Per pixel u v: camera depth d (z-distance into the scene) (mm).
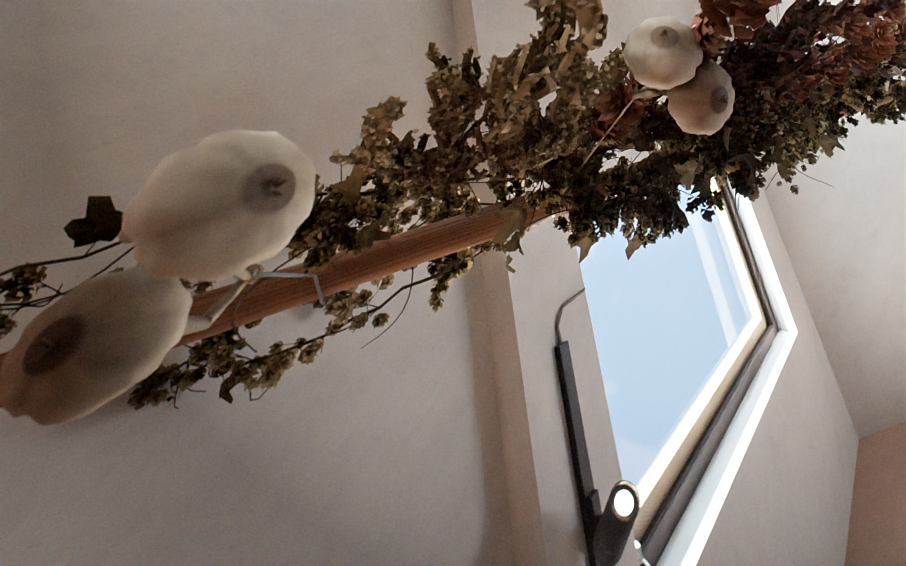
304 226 490
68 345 205
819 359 2594
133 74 745
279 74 927
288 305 528
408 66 1193
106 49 732
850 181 3083
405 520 774
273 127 875
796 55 410
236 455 652
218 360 585
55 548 512
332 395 769
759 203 2942
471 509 861
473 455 905
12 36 656
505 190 707
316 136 931
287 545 654
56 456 538
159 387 623
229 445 651
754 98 461
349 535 710
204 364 666
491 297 1069
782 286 2629
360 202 509
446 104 415
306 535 673
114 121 703
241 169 204
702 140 564
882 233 2934
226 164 200
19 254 579
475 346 1006
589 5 259
